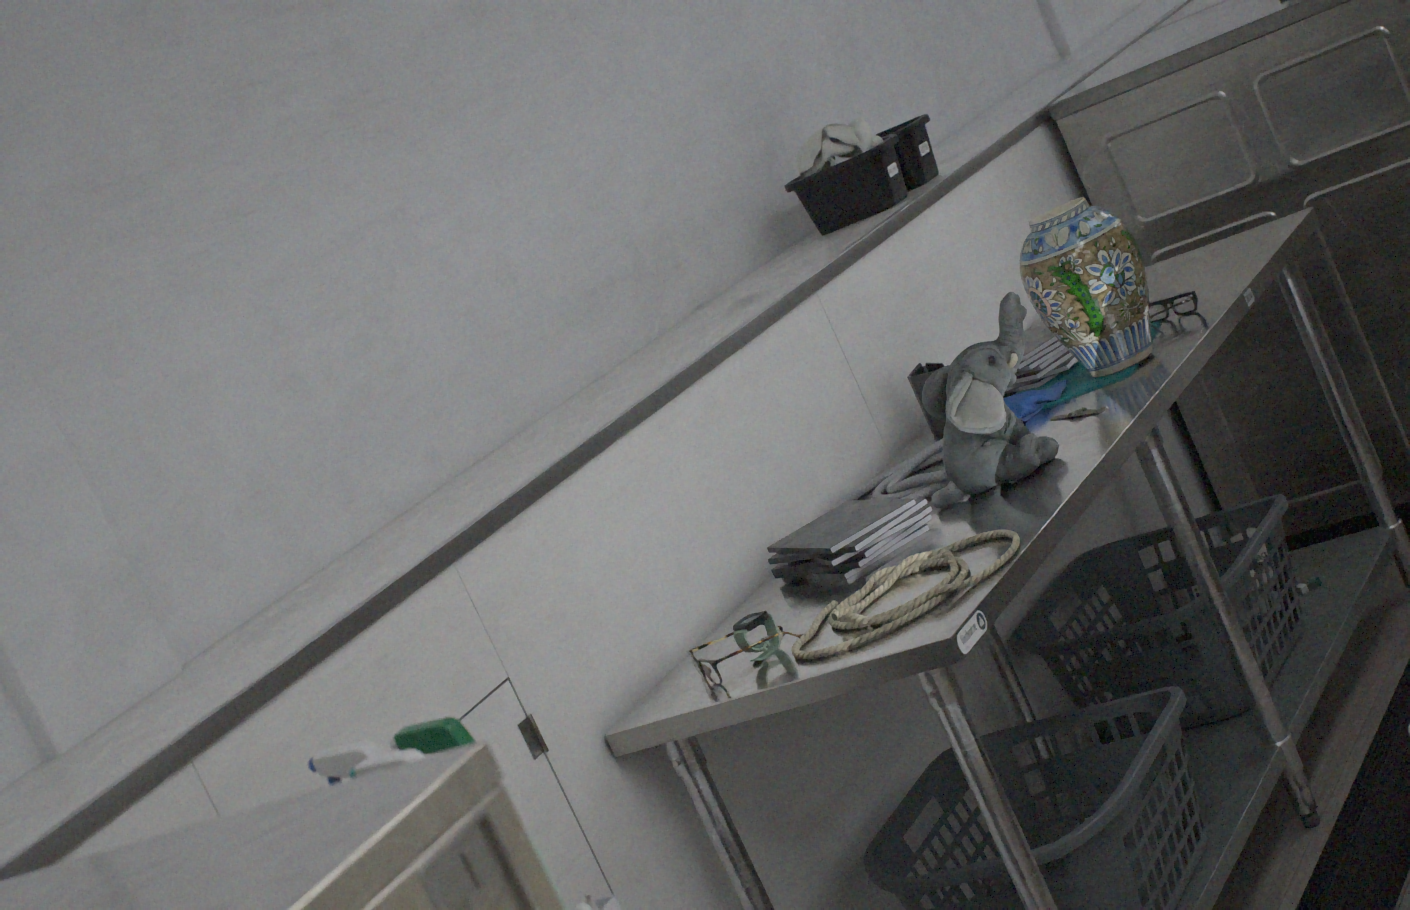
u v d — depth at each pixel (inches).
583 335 172.89
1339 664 192.90
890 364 179.88
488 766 74.52
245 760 115.30
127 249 138.16
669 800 142.01
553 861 131.80
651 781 141.11
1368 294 208.43
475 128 169.30
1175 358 164.70
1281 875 161.25
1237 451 218.84
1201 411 219.09
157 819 109.84
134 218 139.32
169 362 138.33
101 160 138.48
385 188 159.11
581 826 134.65
